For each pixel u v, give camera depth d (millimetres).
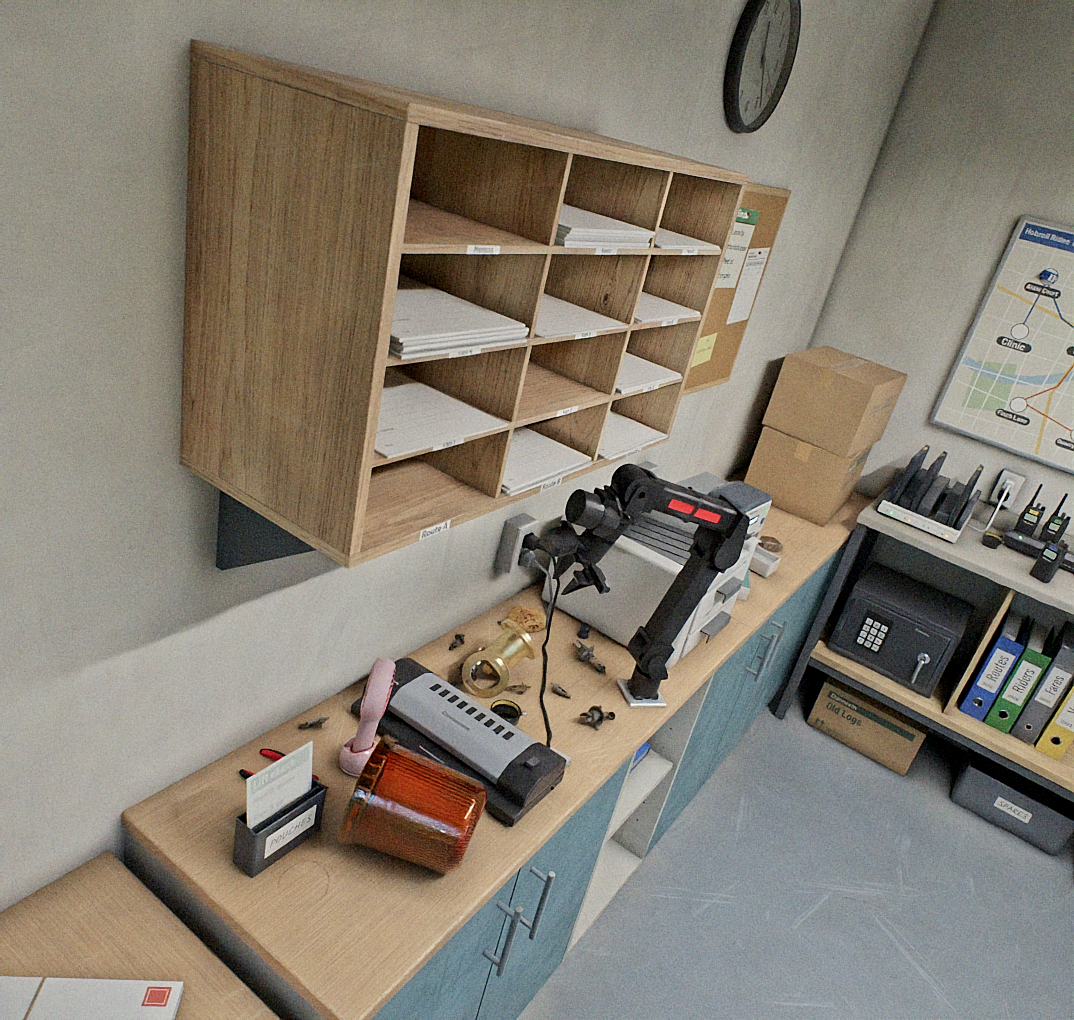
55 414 886
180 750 1262
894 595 2960
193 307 947
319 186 797
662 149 1685
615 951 2123
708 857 2475
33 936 1091
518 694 1661
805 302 2928
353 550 913
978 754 3152
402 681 1502
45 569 952
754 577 2371
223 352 939
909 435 3084
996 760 2783
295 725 1446
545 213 974
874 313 3042
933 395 3005
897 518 2814
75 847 1171
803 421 2778
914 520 2785
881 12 2358
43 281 821
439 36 1097
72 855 1172
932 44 2739
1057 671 2706
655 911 2260
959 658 3193
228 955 1158
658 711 1717
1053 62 2583
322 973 1071
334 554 925
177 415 1009
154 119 843
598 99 1438
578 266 1260
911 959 2318
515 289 1023
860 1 2201
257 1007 1075
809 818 2726
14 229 781
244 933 1106
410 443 931
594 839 1717
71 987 1033
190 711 1244
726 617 1982
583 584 1558
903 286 2967
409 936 1144
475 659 1615
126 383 937
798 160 2313
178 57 837
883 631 2925
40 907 1126
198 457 1016
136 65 808
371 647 1574
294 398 894
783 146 2186
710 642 2004
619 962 2098
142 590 1077
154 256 902
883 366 2949
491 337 951
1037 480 2896
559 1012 1946
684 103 1680
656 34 1500
